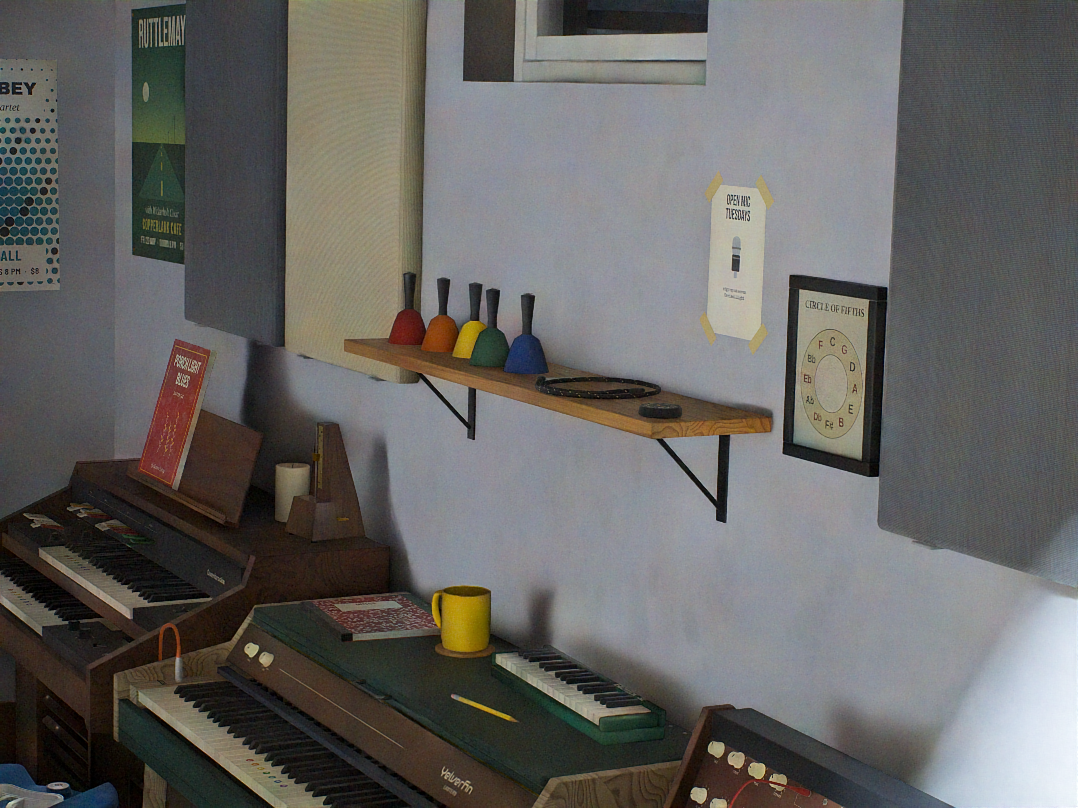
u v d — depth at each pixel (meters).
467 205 3.966
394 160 4.109
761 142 3.144
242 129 4.781
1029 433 2.593
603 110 3.529
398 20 4.069
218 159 4.917
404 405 4.235
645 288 3.439
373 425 4.366
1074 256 2.514
